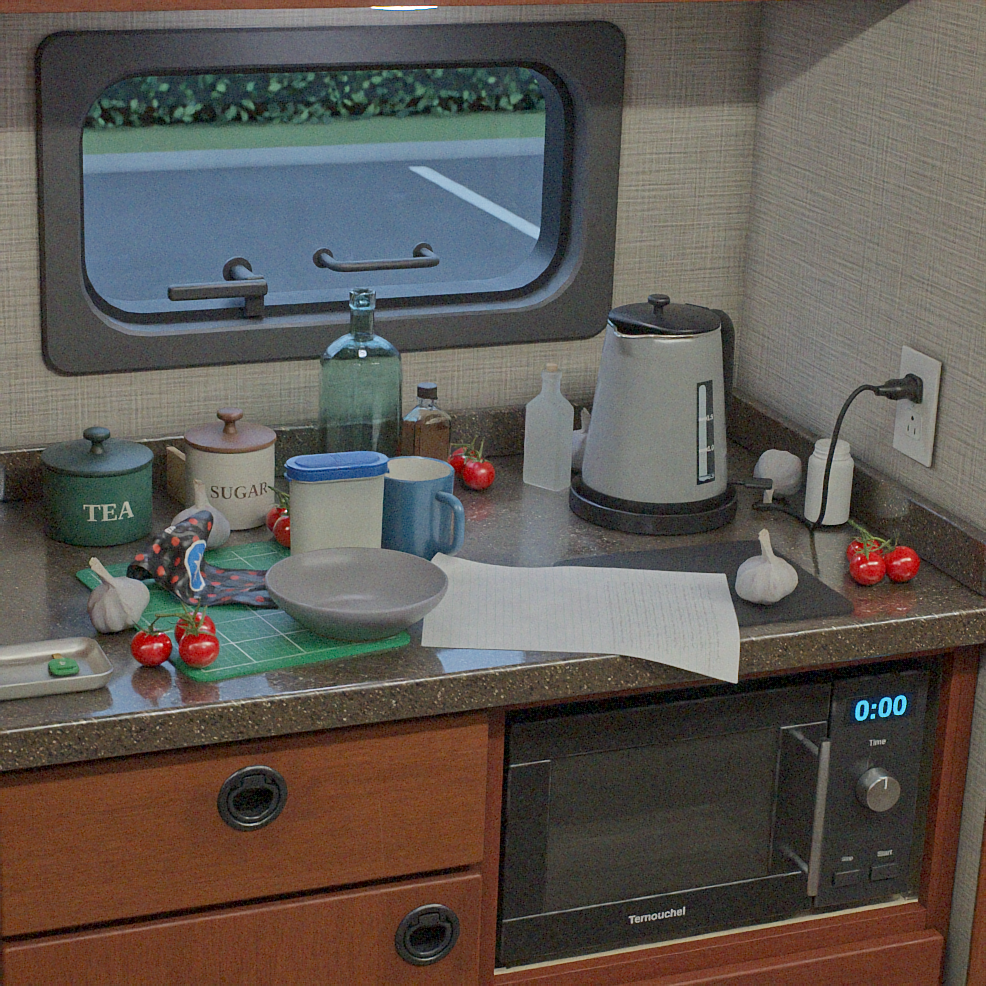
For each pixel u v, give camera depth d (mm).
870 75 2525
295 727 2110
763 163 2757
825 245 2644
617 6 2655
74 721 2032
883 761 2444
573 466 2704
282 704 2098
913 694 2430
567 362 2774
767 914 2452
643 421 2505
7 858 2073
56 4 2115
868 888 2491
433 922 2255
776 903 2452
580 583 2369
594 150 2691
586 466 2571
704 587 2371
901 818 2477
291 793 2158
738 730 2364
